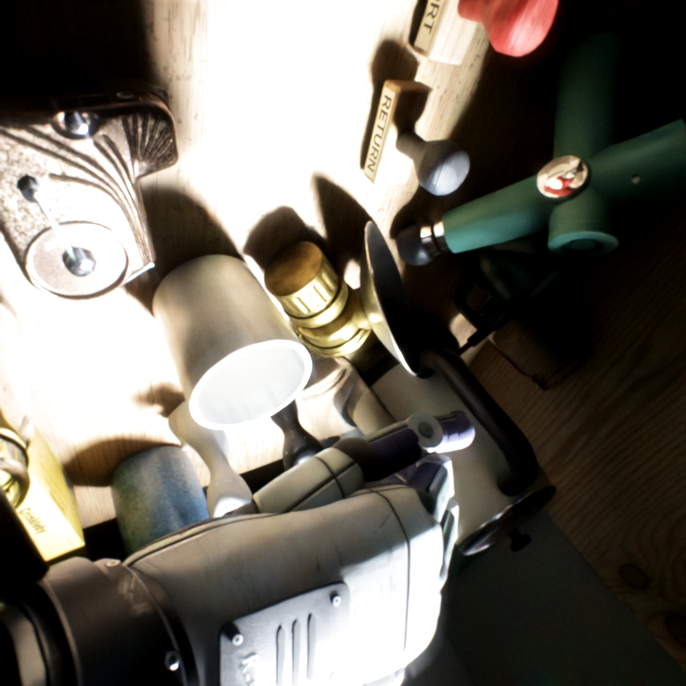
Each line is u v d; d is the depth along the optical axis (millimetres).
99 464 405
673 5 357
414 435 179
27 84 190
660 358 455
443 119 320
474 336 519
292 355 303
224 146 255
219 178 268
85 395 337
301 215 318
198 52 215
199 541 122
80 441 370
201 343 252
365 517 140
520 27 210
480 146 359
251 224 302
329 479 149
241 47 223
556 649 819
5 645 98
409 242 361
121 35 195
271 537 126
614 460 517
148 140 195
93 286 234
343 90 267
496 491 412
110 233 218
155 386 369
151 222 266
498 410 382
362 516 140
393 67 272
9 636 97
